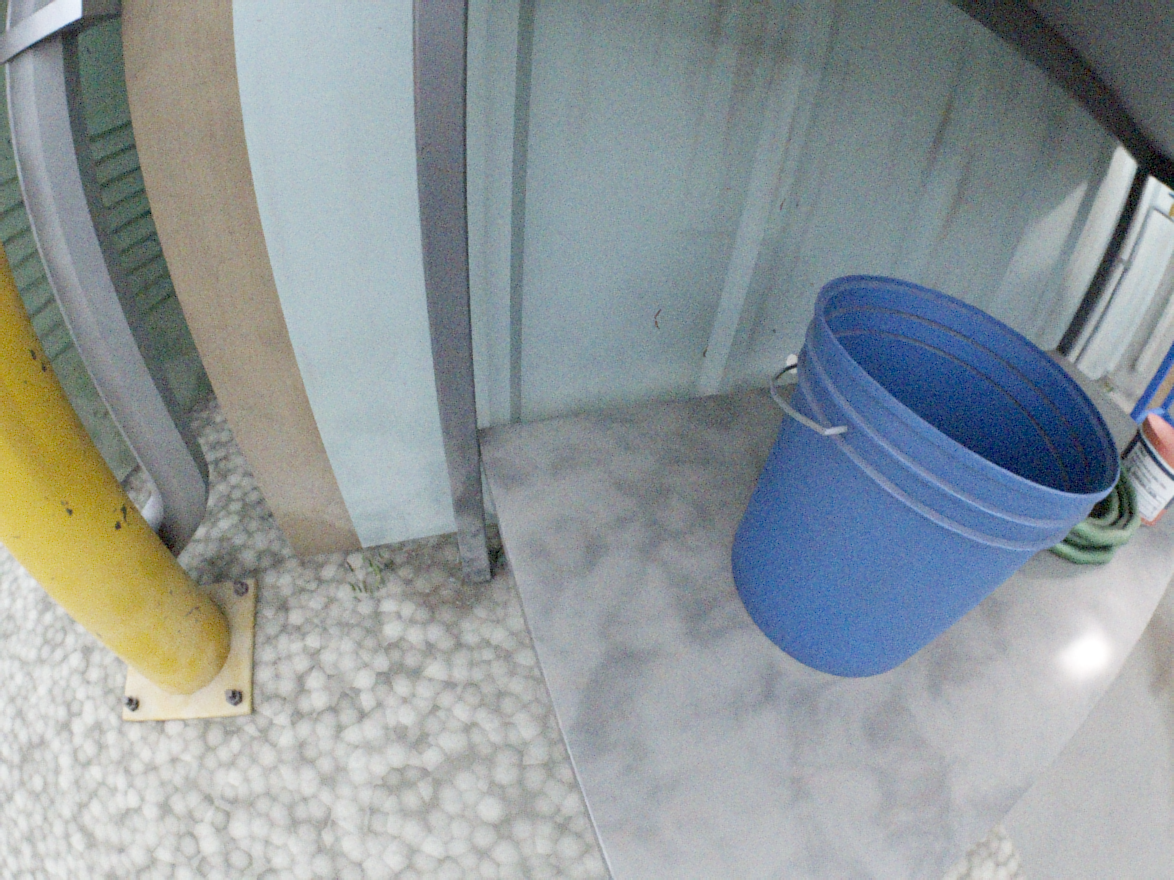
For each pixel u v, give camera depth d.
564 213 0.461
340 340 0.471
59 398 0.285
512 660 0.588
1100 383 1.398
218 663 0.500
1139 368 1.306
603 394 0.637
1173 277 1.068
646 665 0.353
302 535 0.631
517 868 0.407
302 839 0.390
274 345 0.447
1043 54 0.352
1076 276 0.858
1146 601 0.387
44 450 0.262
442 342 0.408
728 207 0.508
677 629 0.377
